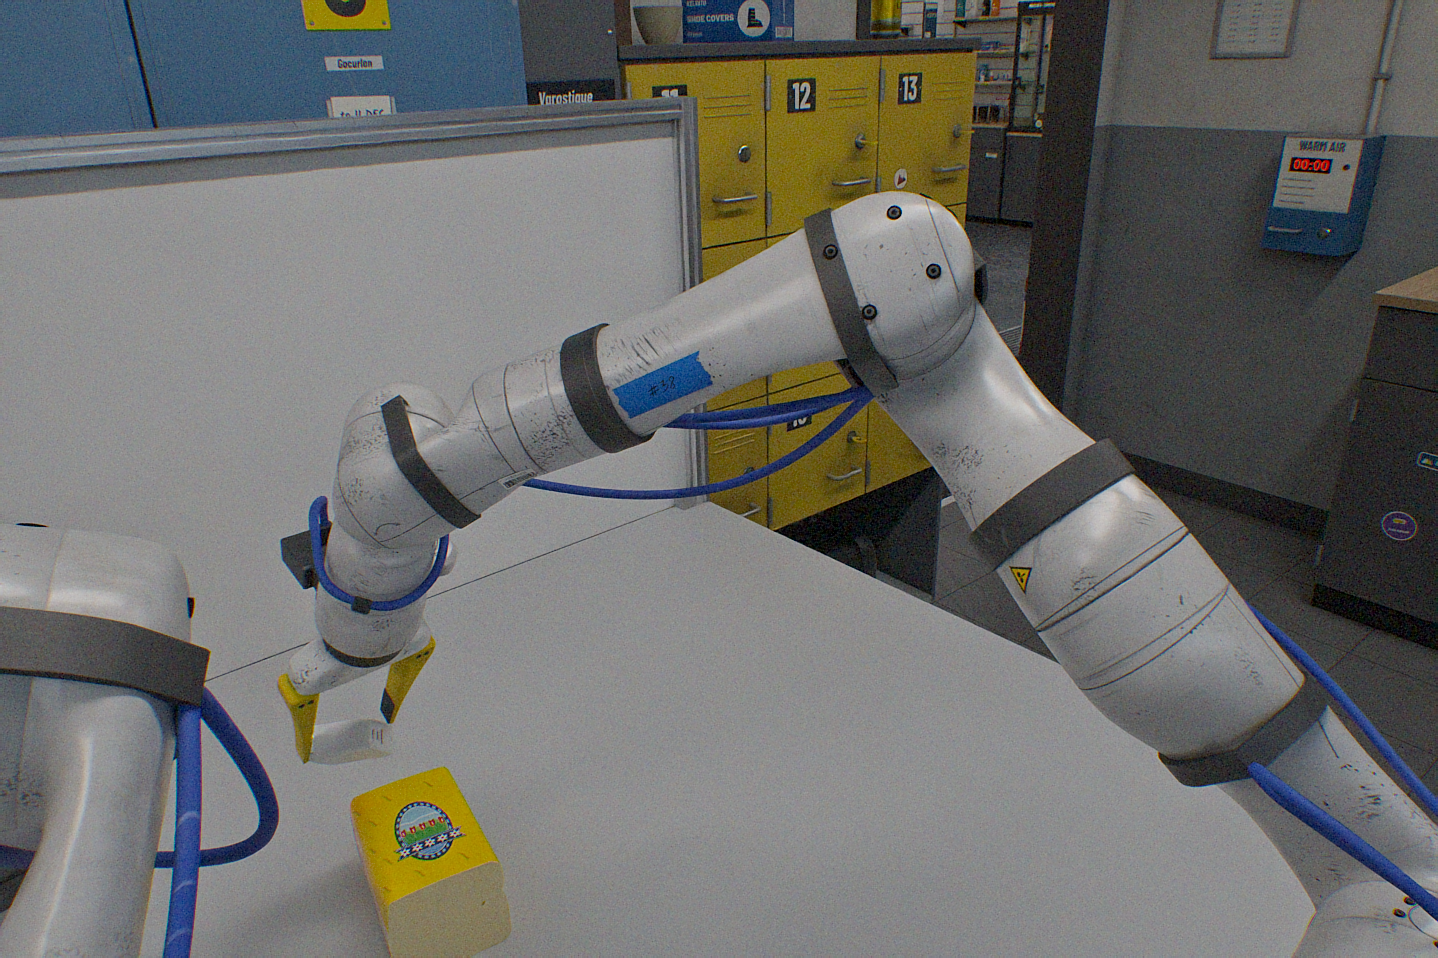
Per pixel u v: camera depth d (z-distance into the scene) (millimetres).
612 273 1533
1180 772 498
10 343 1055
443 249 1342
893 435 2392
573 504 1612
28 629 272
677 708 1216
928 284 498
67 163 1018
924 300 499
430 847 877
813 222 521
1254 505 3386
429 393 616
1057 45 3318
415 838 888
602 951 889
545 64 1554
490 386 569
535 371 562
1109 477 497
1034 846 992
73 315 1085
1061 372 3663
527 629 1393
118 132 1041
